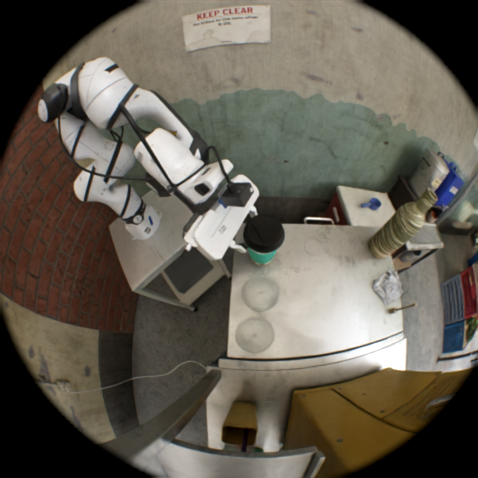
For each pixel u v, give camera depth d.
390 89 0.335
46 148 0.232
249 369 0.300
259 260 0.395
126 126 0.597
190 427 0.578
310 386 0.263
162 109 0.238
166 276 1.072
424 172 0.499
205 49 0.324
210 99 0.556
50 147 0.261
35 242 0.269
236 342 0.336
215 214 0.310
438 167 0.388
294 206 1.224
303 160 0.853
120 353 0.777
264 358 0.314
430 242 0.635
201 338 1.040
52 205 0.383
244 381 0.283
